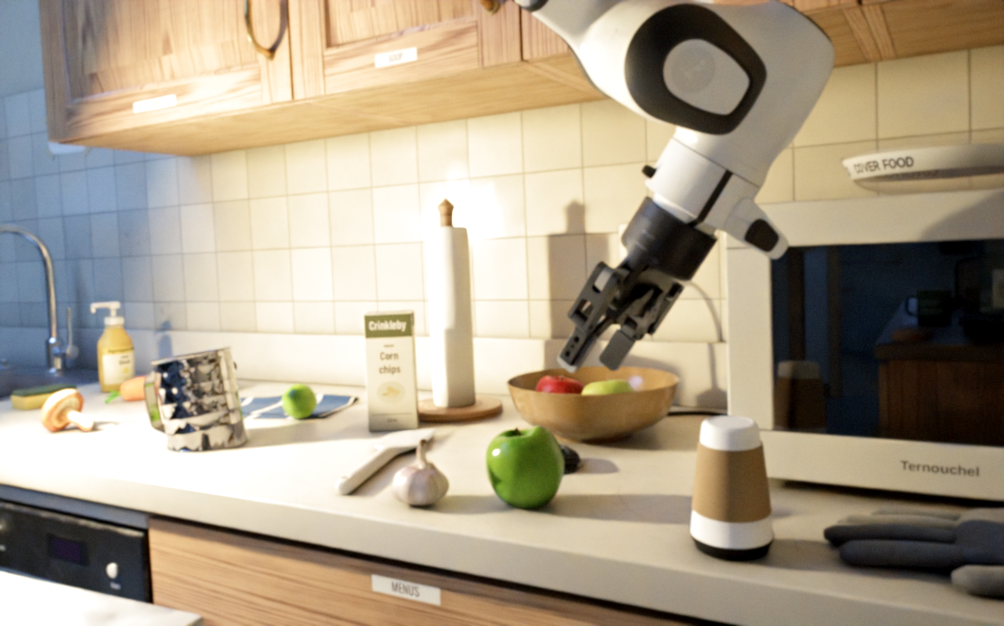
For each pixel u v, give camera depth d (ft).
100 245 6.397
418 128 4.812
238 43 4.067
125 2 4.465
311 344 5.303
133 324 6.261
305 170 5.277
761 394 2.636
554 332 4.456
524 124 4.459
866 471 2.493
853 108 3.632
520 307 4.551
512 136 4.501
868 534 2.105
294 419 4.168
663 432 3.546
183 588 3.098
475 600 2.426
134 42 4.451
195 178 5.801
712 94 2.021
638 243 2.292
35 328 6.859
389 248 4.980
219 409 3.575
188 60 4.264
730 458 2.067
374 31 3.662
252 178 5.519
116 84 4.581
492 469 2.561
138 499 3.140
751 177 2.178
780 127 2.127
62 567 3.474
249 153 5.517
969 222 2.312
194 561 3.055
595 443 3.387
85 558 3.382
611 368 2.587
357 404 4.515
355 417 4.155
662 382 3.646
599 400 3.175
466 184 4.672
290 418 4.180
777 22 2.060
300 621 2.798
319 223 5.248
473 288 4.697
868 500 2.525
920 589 1.880
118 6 4.497
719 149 2.155
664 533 2.313
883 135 3.579
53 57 4.817
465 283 4.061
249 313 5.624
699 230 2.270
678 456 3.138
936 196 2.348
